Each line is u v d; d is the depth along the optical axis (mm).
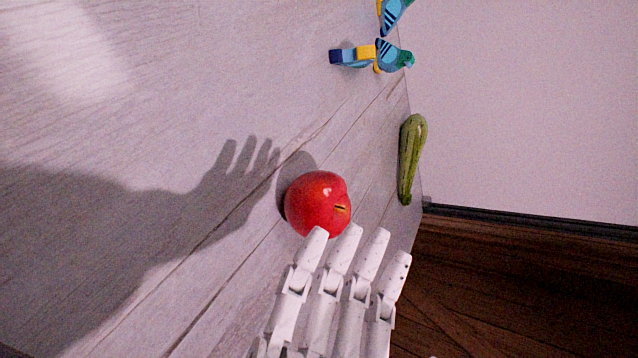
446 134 657
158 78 176
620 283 1012
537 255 1208
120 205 161
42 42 131
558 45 448
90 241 149
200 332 209
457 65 549
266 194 263
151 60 172
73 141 142
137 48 165
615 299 1069
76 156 143
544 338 1069
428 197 808
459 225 1443
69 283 143
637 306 1027
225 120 220
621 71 427
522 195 649
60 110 137
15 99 124
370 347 132
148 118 172
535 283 1226
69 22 139
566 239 1162
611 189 539
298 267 129
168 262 186
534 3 432
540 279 1211
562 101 492
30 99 128
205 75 203
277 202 276
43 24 131
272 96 264
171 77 182
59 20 135
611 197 548
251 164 245
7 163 123
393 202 590
